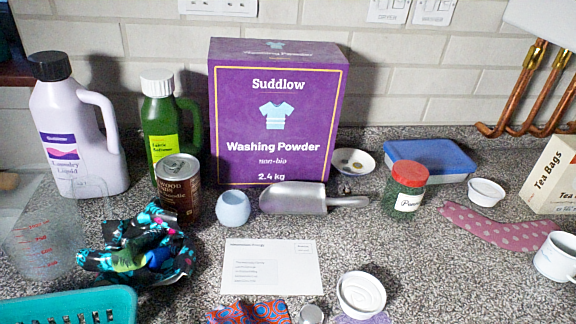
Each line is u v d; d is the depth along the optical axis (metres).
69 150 0.642
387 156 0.877
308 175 0.777
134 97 0.772
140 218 0.598
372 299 0.550
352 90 0.839
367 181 0.831
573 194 0.758
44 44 0.683
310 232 0.687
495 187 0.810
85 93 0.620
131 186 0.753
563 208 0.780
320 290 0.585
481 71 0.864
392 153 0.843
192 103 0.688
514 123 0.973
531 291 0.617
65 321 0.511
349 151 0.892
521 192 0.827
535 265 0.661
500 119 0.860
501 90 0.902
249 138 0.707
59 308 0.470
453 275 0.632
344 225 0.710
